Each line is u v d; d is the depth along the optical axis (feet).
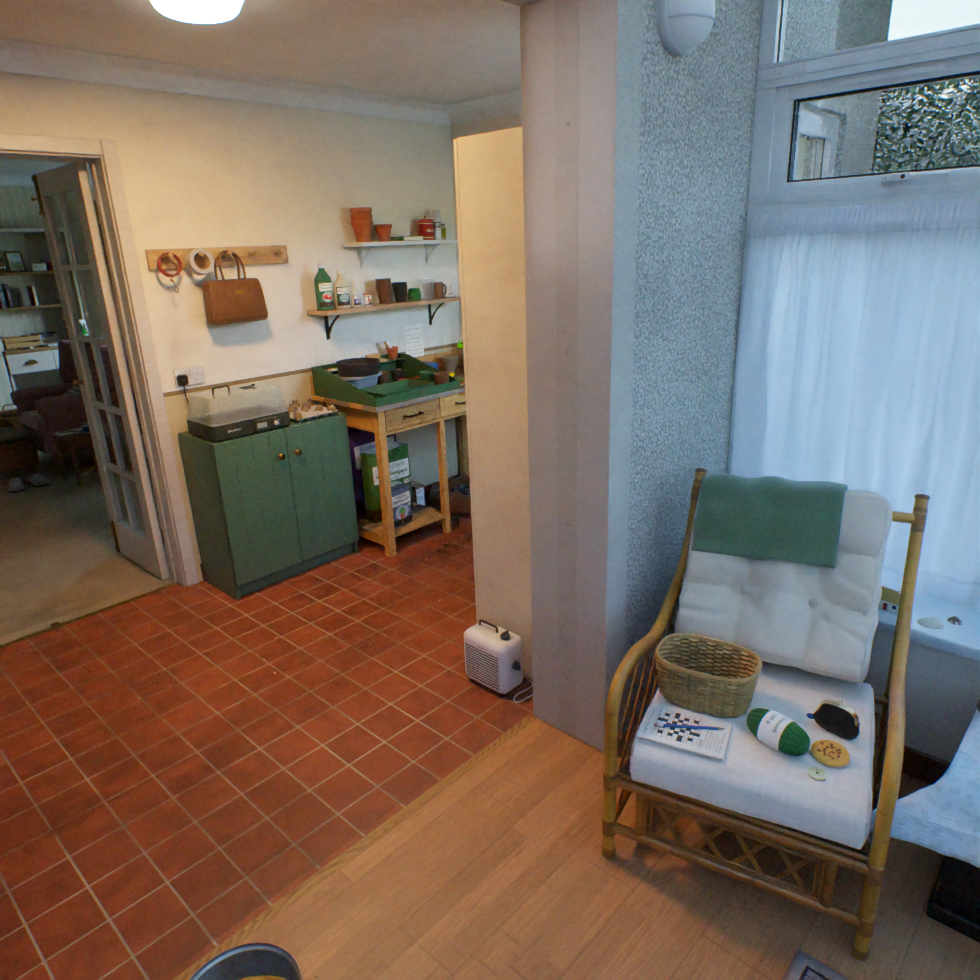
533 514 7.563
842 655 6.257
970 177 6.399
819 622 6.461
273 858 6.603
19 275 22.841
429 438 15.539
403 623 10.630
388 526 12.711
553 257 6.527
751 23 7.053
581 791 7.263
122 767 7.855
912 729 7.198
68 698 9.126
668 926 5.807
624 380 6.614
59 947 5.827
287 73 10.868
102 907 6.171
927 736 7.114
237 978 4.956
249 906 6.127
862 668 6.203
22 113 9.159
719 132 7.016
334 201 12.698
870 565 6.358
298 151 12.014
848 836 5.194
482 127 13.719
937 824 5.293
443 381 13.038
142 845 6.805
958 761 5.583
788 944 5.623
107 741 8.286
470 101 13.418
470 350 8.360
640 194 6.243
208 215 11.132
